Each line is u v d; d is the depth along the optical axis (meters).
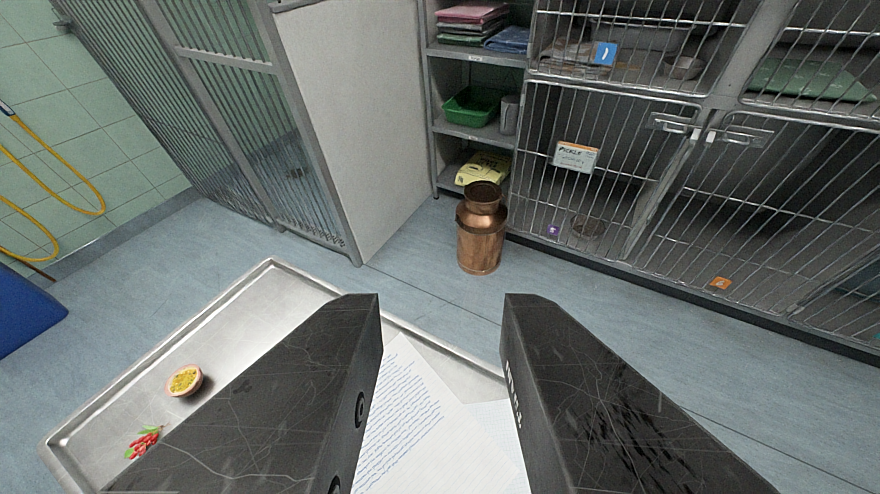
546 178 1.966
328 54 1.111
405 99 1.577
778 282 1.342
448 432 0.460
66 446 0.467
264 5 0.891
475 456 0.439
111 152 1.776
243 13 0.938
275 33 0.942
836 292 1.332
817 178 1.351
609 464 0.053
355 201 1.508
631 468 0.053
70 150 1.639
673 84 0.996
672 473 0.052
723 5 1.253
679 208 1.730
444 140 2.087
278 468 0.052
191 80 1.302
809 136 1.383
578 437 0.057
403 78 1.509
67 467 0.437
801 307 1.194
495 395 0.494
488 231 1.438
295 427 0.059
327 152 1.257
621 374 0.071
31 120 1.498
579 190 1.871
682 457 0.055
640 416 0.062
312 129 1.170
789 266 1.313
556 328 0.085
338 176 1.355
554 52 1.120
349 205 1.480
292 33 0.976
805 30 0.756
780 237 1.444
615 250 1.538
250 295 0.644
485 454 0.440
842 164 1.240
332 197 1.379
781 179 1.532
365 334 0.084
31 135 1.477
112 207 1.860
